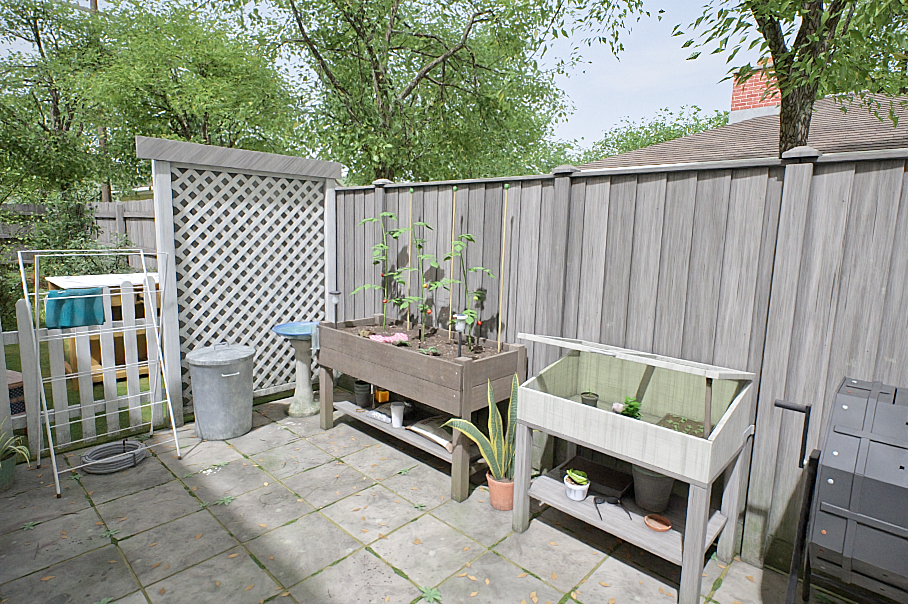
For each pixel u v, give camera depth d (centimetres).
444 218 345.6
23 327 293.0
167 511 254.9
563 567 220.4
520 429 238.4
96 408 325.7
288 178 403.5
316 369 442.6
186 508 258.0
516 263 305.8
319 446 333.7
